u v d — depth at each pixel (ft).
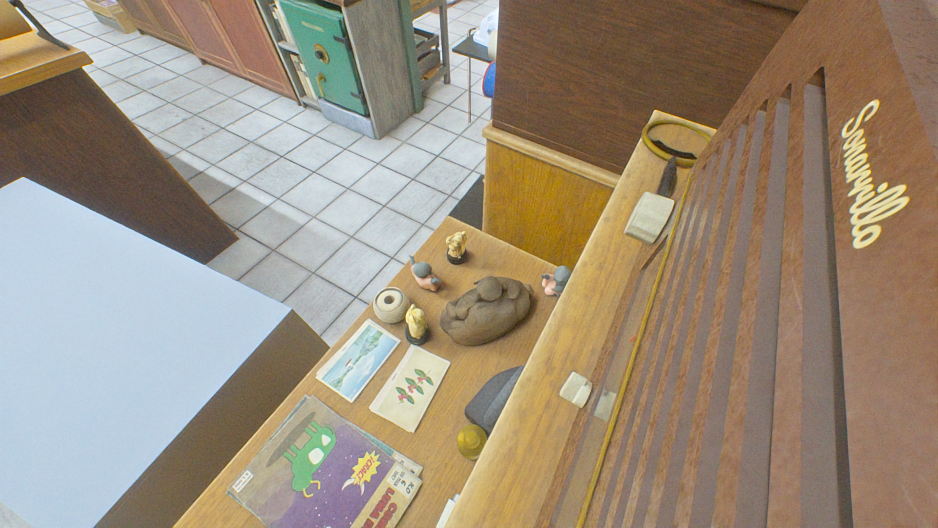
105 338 2.462
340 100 7.341
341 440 1.983
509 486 0.705
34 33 3.616
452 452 2.002
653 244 0.854
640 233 0.853
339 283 5.655
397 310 2.314
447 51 8.752
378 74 6.969
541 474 0.721
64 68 3.430
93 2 9.450
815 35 0.432
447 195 6.978
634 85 1.811
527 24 1.849
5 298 2.585
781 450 0.179
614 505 0.346
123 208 4.410
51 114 3.549
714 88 1.649
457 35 11.197
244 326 2.579
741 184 0.435
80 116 3.734
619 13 1.617
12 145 3.415
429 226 6.478
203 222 5.368
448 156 7.681
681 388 0.325
